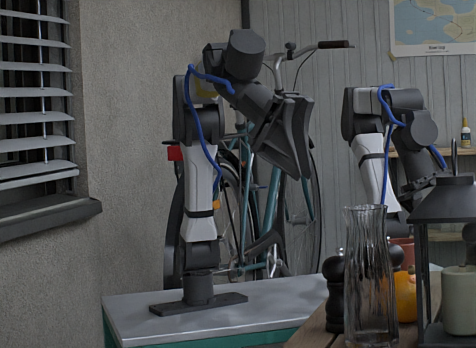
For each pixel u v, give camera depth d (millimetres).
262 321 1599
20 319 2150
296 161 1314
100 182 2622
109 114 2704
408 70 3869
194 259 1691
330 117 3973
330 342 1293
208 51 1429
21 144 2271
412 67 3860
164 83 3143
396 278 1350
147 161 2966
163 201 3082
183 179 2422
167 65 3178
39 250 2261
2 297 2080
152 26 3060
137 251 2851
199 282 1714
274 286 1901
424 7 3837
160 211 3052
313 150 3999
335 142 3965
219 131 1657
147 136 2976
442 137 3833
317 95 3984
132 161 2850
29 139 2355
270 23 4043
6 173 2189
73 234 2444
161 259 3038
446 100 3821
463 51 3794
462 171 3812
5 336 2080
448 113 3820
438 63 3831
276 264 3026
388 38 3891
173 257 2290
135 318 1663
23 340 2156
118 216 2729
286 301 1751
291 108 1312
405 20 3862
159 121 3083
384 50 3897
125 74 2830
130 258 2796
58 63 2566
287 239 4043
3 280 2089
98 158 2618
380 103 1764
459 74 3806
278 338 1596
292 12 4012
